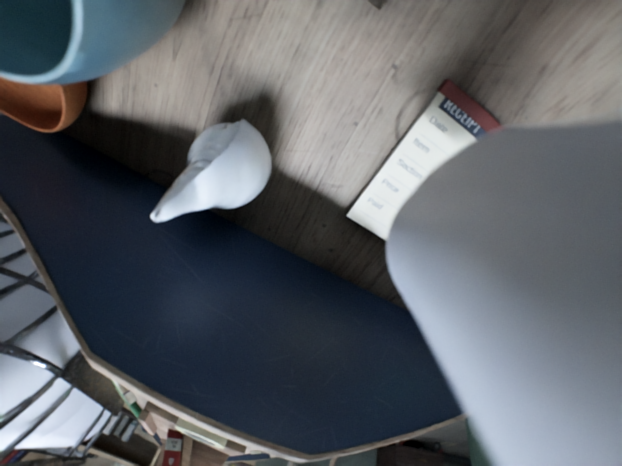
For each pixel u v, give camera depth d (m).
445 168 0.091
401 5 0.142
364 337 0.257
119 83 0.212
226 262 0.248
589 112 0.151
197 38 0.179
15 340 0.681
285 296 0.252
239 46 0.180
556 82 0.146
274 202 0.266
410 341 0.281
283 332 0.223
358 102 0.193
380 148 0.212
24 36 0.136
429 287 0.065
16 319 0.729
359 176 0.231
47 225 0.177
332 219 0.264
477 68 0.154
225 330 0.200
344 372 0.219
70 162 0.235
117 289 0.178
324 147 0.222
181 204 0.147
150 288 0.193
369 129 0.204
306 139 0.221
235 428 0.151
